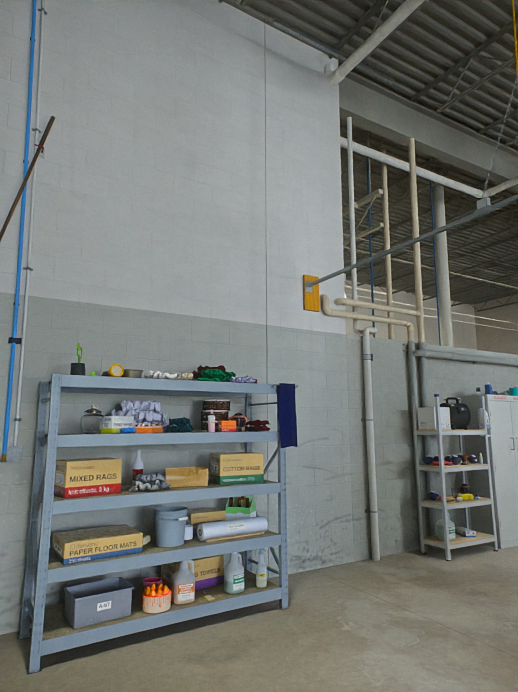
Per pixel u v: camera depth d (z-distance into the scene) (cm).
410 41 589.1
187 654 313.9
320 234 560.9
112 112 447.9
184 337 453.8
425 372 607.1
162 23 489.0
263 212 522.2
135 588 400.7
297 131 563.9
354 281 591.9
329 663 301.2
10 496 363.7
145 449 420.2
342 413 541.0
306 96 578.9
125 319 426.8
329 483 518.1
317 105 586.3
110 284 424.3
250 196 516.2
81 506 321.1
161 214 459.0
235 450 465.2
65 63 431.7
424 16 556.7
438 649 320.7
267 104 545.7
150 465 420.5
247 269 501.4
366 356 559.9
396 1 535.2
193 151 487.0
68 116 426.2
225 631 347.4
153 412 428.3
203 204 484.5
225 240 492.2
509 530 591.2
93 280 417.1
